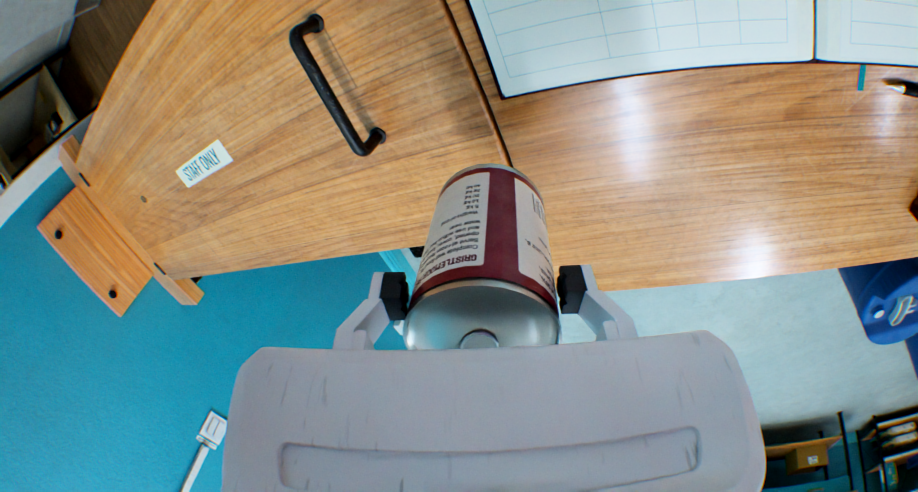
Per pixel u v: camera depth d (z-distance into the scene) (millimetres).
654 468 99
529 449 107
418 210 395
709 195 288
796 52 170
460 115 302
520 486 100
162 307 857
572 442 106
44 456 439
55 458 466
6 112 1197
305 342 1353
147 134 414
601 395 116
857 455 2144
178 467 794
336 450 108
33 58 1095
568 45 227
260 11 261
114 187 558
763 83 205
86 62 1435
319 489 99
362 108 319
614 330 142
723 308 1646
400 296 162
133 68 329
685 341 127
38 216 525
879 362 1559
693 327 1808
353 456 107
